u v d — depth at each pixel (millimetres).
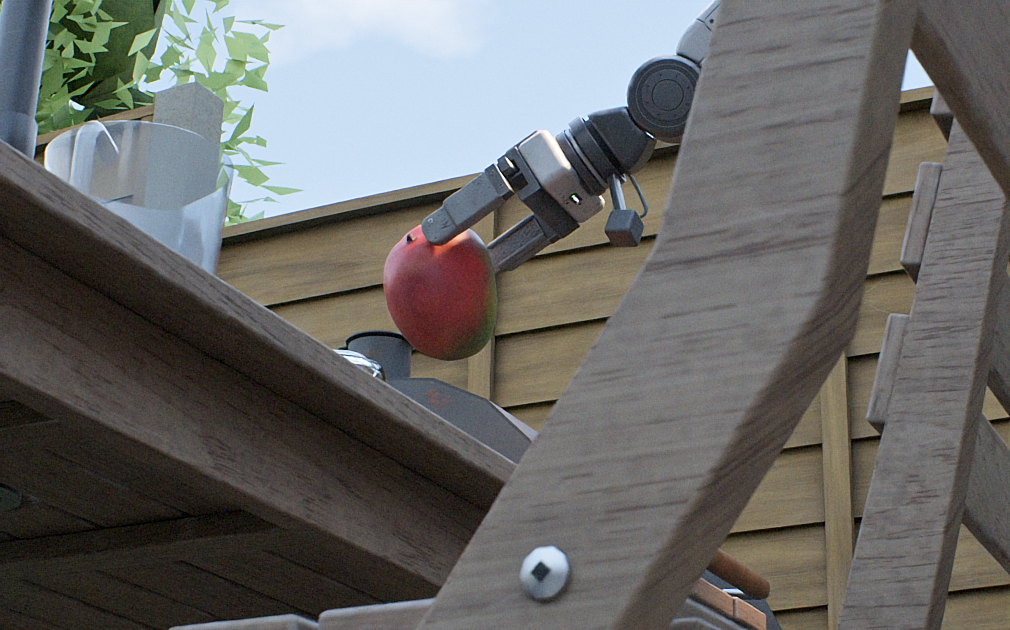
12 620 1624
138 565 1378
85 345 935
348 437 1162
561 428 441
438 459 1214
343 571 1465
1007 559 1154
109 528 1350
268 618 518
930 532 894
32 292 900
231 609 1579
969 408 906
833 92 438
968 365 911
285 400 1102
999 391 1105
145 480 1247
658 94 1670
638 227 1668
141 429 970
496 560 437
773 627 2400
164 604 1565
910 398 917
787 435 439
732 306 433
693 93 1668
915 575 891
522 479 441
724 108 448
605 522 429
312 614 1610
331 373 1081
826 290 425
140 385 974
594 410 439
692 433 427
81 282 938
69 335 924
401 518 1209
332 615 509
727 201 441
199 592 1526
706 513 428
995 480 1100
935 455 904
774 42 448
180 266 956
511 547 437
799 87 442
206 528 1316
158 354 992
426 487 1244
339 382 1088
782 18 449
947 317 922
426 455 1206
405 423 1153
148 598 1546
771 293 430
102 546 1347
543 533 435
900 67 452
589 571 428
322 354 1074
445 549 1257
